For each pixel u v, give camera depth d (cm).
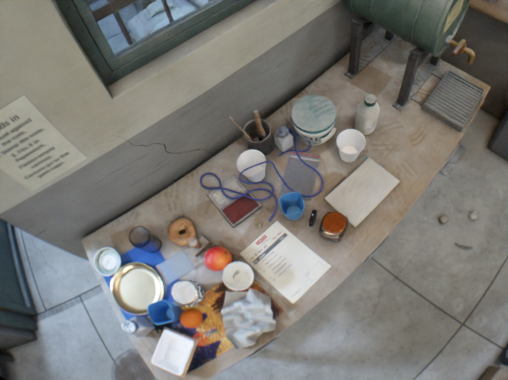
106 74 69.0
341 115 105.8
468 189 138.8
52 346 73.3
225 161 96.1
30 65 50.8
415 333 82.1
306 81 121.1
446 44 92.2
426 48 86.9
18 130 52.1
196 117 88.2
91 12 61.5
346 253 66.8
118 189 78.1
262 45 94.7
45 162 58.9
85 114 63.1
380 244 74.2
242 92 97.5
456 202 134.7
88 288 109.6
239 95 97.2
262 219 78.5
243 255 69.4
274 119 108.2
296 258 67.4
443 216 128.1
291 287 60.6
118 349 81.8
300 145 98.2
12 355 58.3
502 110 165.2
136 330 45.0
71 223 70.0
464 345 68.3
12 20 45.9
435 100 100.7
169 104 79.4
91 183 70.6
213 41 81.1
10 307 74.4
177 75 77.5
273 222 77.4
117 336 88.3
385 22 95.0
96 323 92.5
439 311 88.2
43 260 118.7
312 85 118.8
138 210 81.9
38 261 117.4
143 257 68.7
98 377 64.7
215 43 81.9
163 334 46.8
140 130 75.9
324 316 99.4
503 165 143.5
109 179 74.5
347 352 81.5
